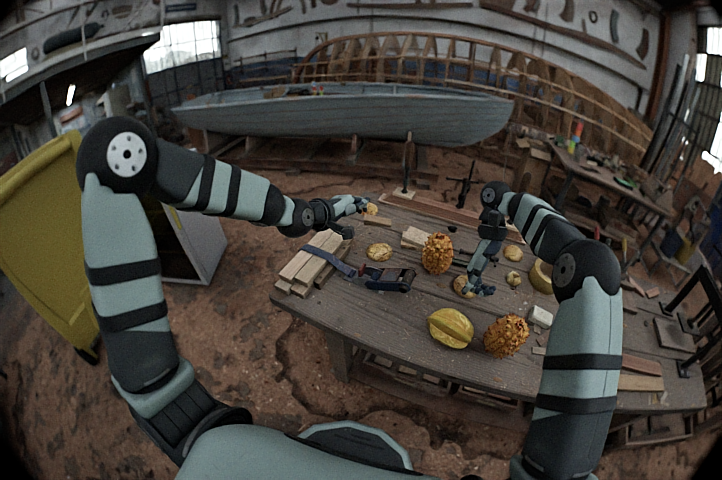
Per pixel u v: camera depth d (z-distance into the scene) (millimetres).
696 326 240
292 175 2784
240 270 1668
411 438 854
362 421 931
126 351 135
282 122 2442
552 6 3408
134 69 3051
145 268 164
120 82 3636
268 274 1654
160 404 150
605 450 504
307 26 6793
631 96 3445
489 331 431
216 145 3112
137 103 3364
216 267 1675
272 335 1287
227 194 263
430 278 636
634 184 1457
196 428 152
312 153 3189
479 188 2701
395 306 568
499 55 2905
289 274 588
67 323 677
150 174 170
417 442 835
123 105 3613
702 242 1549
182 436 151
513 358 437
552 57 4317
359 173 2692
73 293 764
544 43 4127
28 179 406
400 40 6044
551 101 4209
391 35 4008
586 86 2539
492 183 444
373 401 1009
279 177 2776
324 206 463
